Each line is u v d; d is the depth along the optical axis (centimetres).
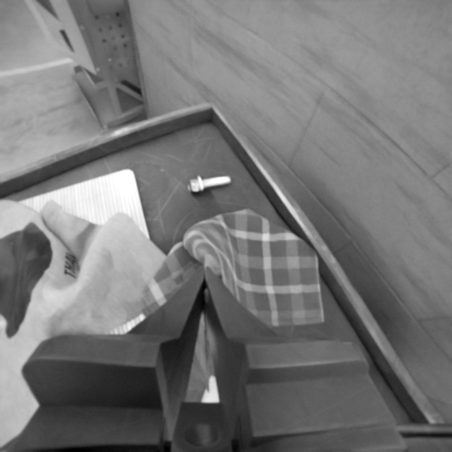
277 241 28.5
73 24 85.1
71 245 23.9
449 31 23.0
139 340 5.0
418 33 24.6
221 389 8.1
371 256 48.9
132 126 31.1
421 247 37.3
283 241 28.5
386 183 37.8
